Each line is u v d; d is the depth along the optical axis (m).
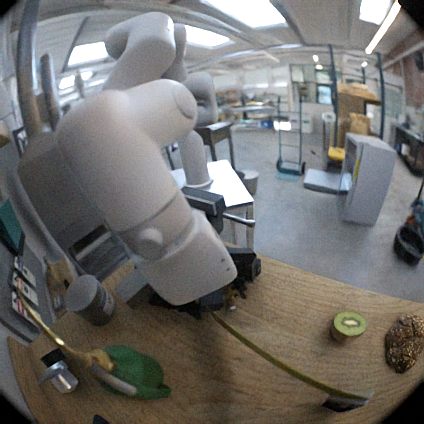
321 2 1.123
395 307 0.138
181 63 0.383
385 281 0.788
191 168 0.630
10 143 0.880
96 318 0.227
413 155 2.123
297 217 1.701
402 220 1.164
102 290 0.258
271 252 1.405
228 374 0.162
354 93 1.946
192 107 0.163
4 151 0.661
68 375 0.114
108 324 0.243
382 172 1.005
